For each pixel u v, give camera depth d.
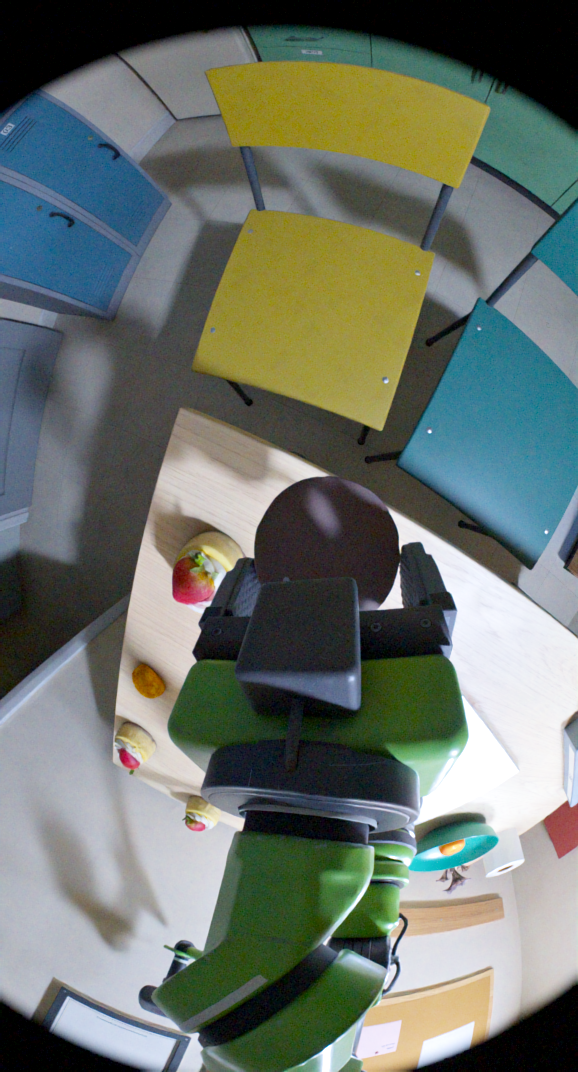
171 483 0.313
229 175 0.629
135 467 1.112
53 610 1.500
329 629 0.076
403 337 0.440
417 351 0.796
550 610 0.948
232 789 0.062
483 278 0.633
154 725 0.459
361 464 0.955
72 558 1.333
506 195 0.411
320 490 0.153
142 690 0.392
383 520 0.152
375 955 0.129
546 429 0.422
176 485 0.313
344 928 0.177
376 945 0.144
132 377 0.996
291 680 0.068
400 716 0.071
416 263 0.379
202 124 0.469
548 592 0.930
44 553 1.375
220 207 0.702
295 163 0.574
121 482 1.145
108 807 0.491
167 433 1.045
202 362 0.523
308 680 0.067
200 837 0.529
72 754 0.551
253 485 0.297
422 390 0.836
